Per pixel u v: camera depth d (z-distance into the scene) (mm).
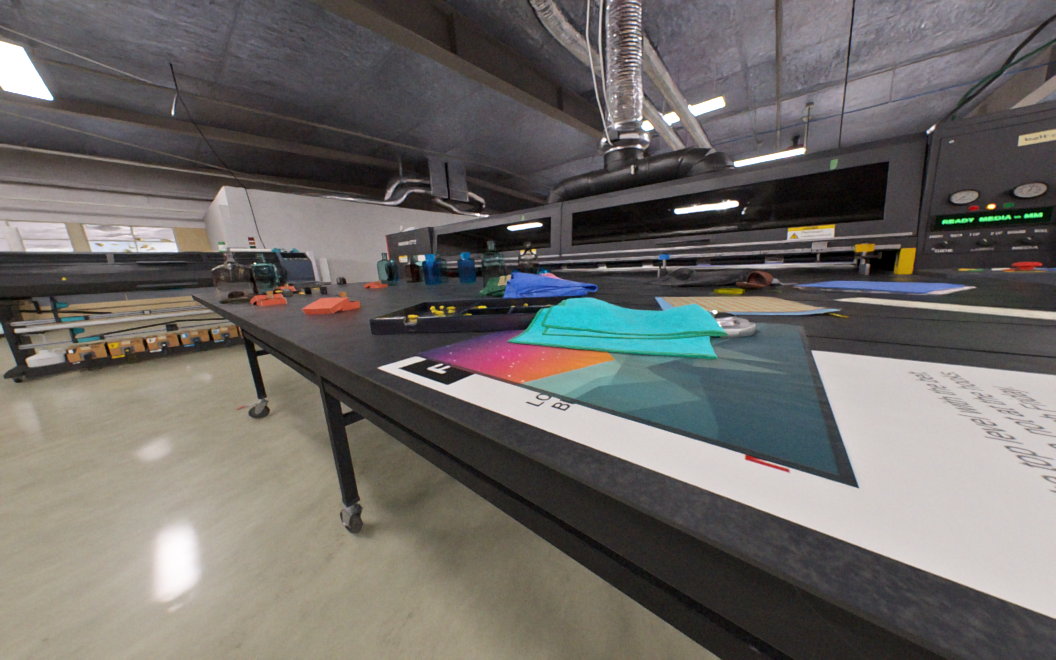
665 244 1465
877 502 99
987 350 239
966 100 1430
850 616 74
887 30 3590
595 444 137
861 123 5836
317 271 5170
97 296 2923
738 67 4148
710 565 94
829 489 105
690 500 104
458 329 387
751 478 112
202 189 6494
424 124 5184
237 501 1049
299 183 7790
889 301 480
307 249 5164
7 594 765
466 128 5467
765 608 86
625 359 251
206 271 3231
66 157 5243
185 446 1408
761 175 1253
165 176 6095
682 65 4005
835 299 526
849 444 130
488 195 10713
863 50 3910
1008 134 870
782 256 1297
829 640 78
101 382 2361
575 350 283
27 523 991
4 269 2422
